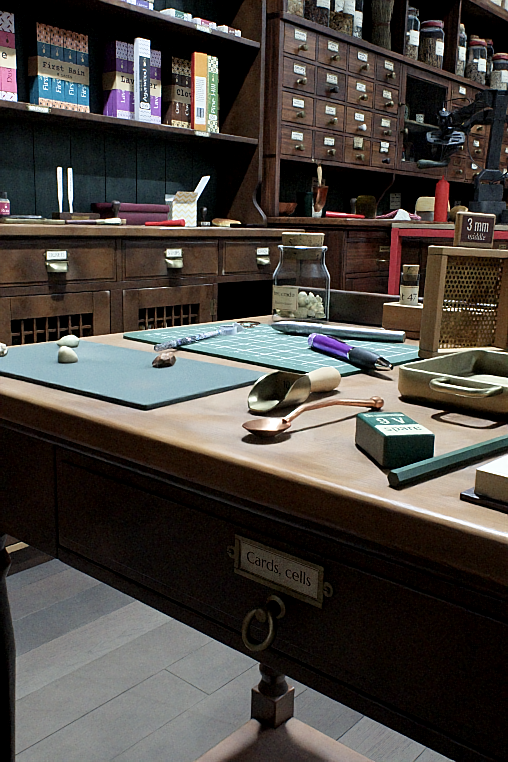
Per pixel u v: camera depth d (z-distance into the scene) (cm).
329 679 40.0
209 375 55.1
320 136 278.8
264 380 48.0
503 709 33.3
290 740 97.7
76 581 184.6
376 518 32.2
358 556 37.6
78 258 186.1
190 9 250.6
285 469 35.7
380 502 32.1
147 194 248.5
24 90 209.1
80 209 229.2
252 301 269.7
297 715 136.2
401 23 310.3
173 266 208.5
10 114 196.7
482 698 33.9
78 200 228.2
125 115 227.4
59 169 203.5
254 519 41.9
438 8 348.2
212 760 93.7
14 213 212.5
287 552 40.3
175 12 224.8
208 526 44.1
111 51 222.7
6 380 53.6
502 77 390.8
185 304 217.3
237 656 154.2
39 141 215.1
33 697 139.4
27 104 189.6
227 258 227.5
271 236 239.9
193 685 144.3
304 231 252.6
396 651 36.6
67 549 54.9
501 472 31.5
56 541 55.4
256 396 47.2
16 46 205.4
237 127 262.8
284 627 41.3
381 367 57.3
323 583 38.9
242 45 247.3
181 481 41.8
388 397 51.2
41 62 205.3
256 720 101.4
